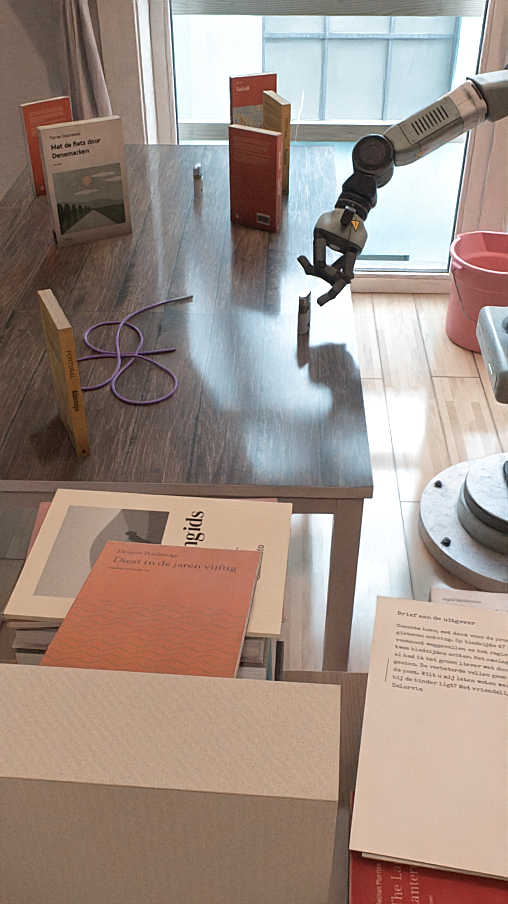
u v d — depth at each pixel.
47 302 1.140
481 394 2.624
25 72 2.570
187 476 1.171
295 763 0.489
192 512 0.737
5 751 0.498
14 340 1.469
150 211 1.930
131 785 0.486
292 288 1.623
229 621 0.590
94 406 1.308
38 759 0.495
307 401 1.317
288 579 2.002
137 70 2.532
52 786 0.494
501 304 2.692
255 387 1.349
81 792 0.495
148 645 0.564
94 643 0.565
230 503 0.747
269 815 0.494
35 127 1.921
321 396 1.328
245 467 1.187
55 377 1.219
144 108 2.617
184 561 0.664
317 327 1.503
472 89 1.432
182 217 1.902
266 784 0.484
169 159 2.211
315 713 0.504
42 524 0.726
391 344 2.868
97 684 0.518
